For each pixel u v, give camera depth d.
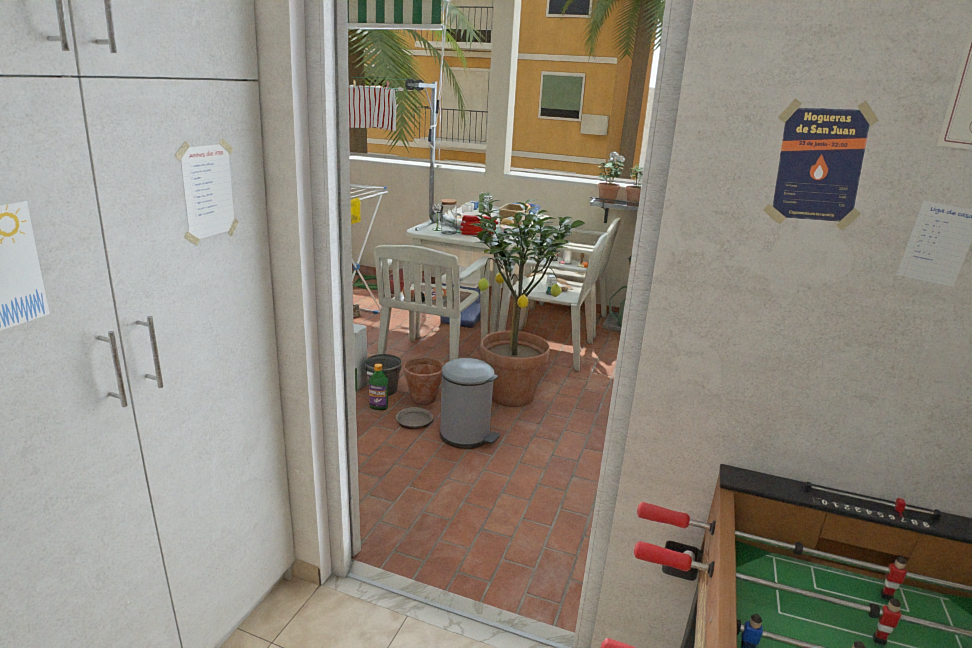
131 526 1.340
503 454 2.850
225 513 1.647
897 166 1.087
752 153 1.168
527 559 2.213
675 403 1.389
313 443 1.846
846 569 1.262
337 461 1.904
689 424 1.394
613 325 4.483
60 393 1.125
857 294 1.181
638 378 1.401
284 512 1.923
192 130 1.320
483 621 1.934
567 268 3.533
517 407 3.283
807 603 1.169
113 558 1.304
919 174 1.078
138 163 1.204
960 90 1.014
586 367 3.802
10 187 0.974
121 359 1.247
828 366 1.244
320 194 1.609
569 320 4.565
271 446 1.800
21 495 1.079
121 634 1.355
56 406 1.122
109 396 1.233
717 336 1.306
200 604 1.605
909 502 1.273
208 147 1.371
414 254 3.223
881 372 1.211
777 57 1.100
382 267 3.335
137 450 1.325
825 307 1.210
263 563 1.857
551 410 3.267
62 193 1.063
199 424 1.498
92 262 1.145
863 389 1.234
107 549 1.285
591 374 3.714
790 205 1.173
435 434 2.981
